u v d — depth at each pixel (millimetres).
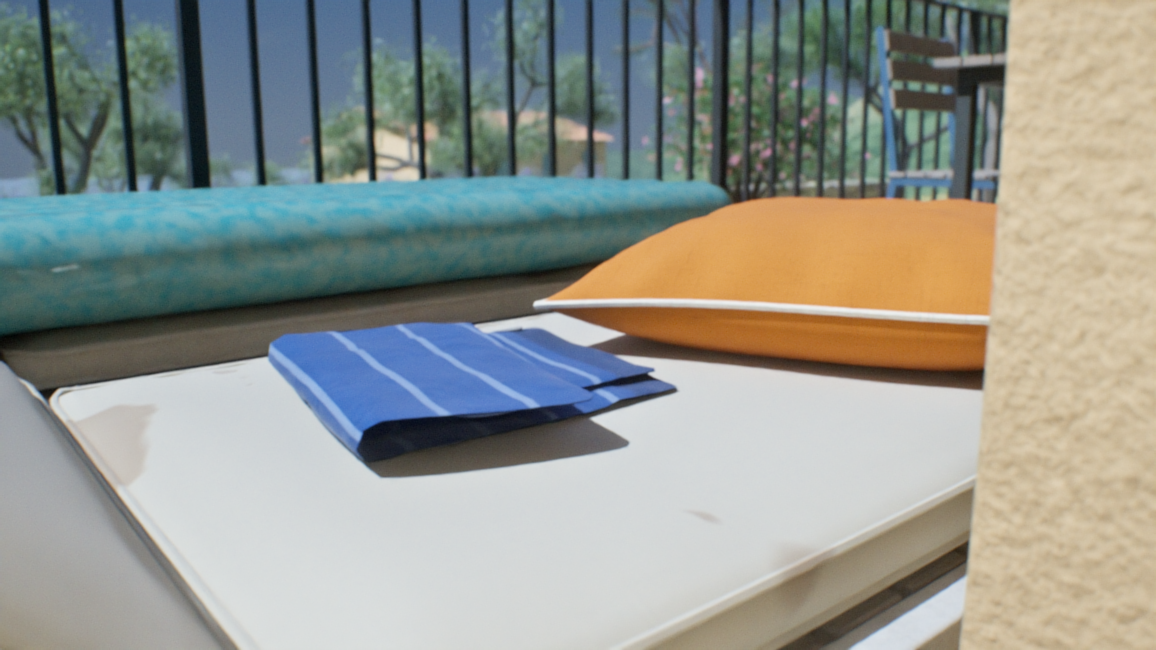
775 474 474
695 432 538
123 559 287
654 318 707
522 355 685
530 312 1194
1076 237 288
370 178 1728
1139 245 273
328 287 1023
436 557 372
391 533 399
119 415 602
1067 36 281
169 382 679
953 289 609
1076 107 282
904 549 446
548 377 548
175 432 548
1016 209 302
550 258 1215
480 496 449
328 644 323
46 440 411
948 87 2748
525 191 1205
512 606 338
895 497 460
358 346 641
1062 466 301
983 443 323
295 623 338
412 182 1593
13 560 222
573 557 376
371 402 493
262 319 976
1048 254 296
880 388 642
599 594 355
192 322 941
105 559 271
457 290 1140
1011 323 309
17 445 351
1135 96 268
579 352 692
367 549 382
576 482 468
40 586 221
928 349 626
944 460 504
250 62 1552
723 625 362
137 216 888
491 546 383
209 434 536
